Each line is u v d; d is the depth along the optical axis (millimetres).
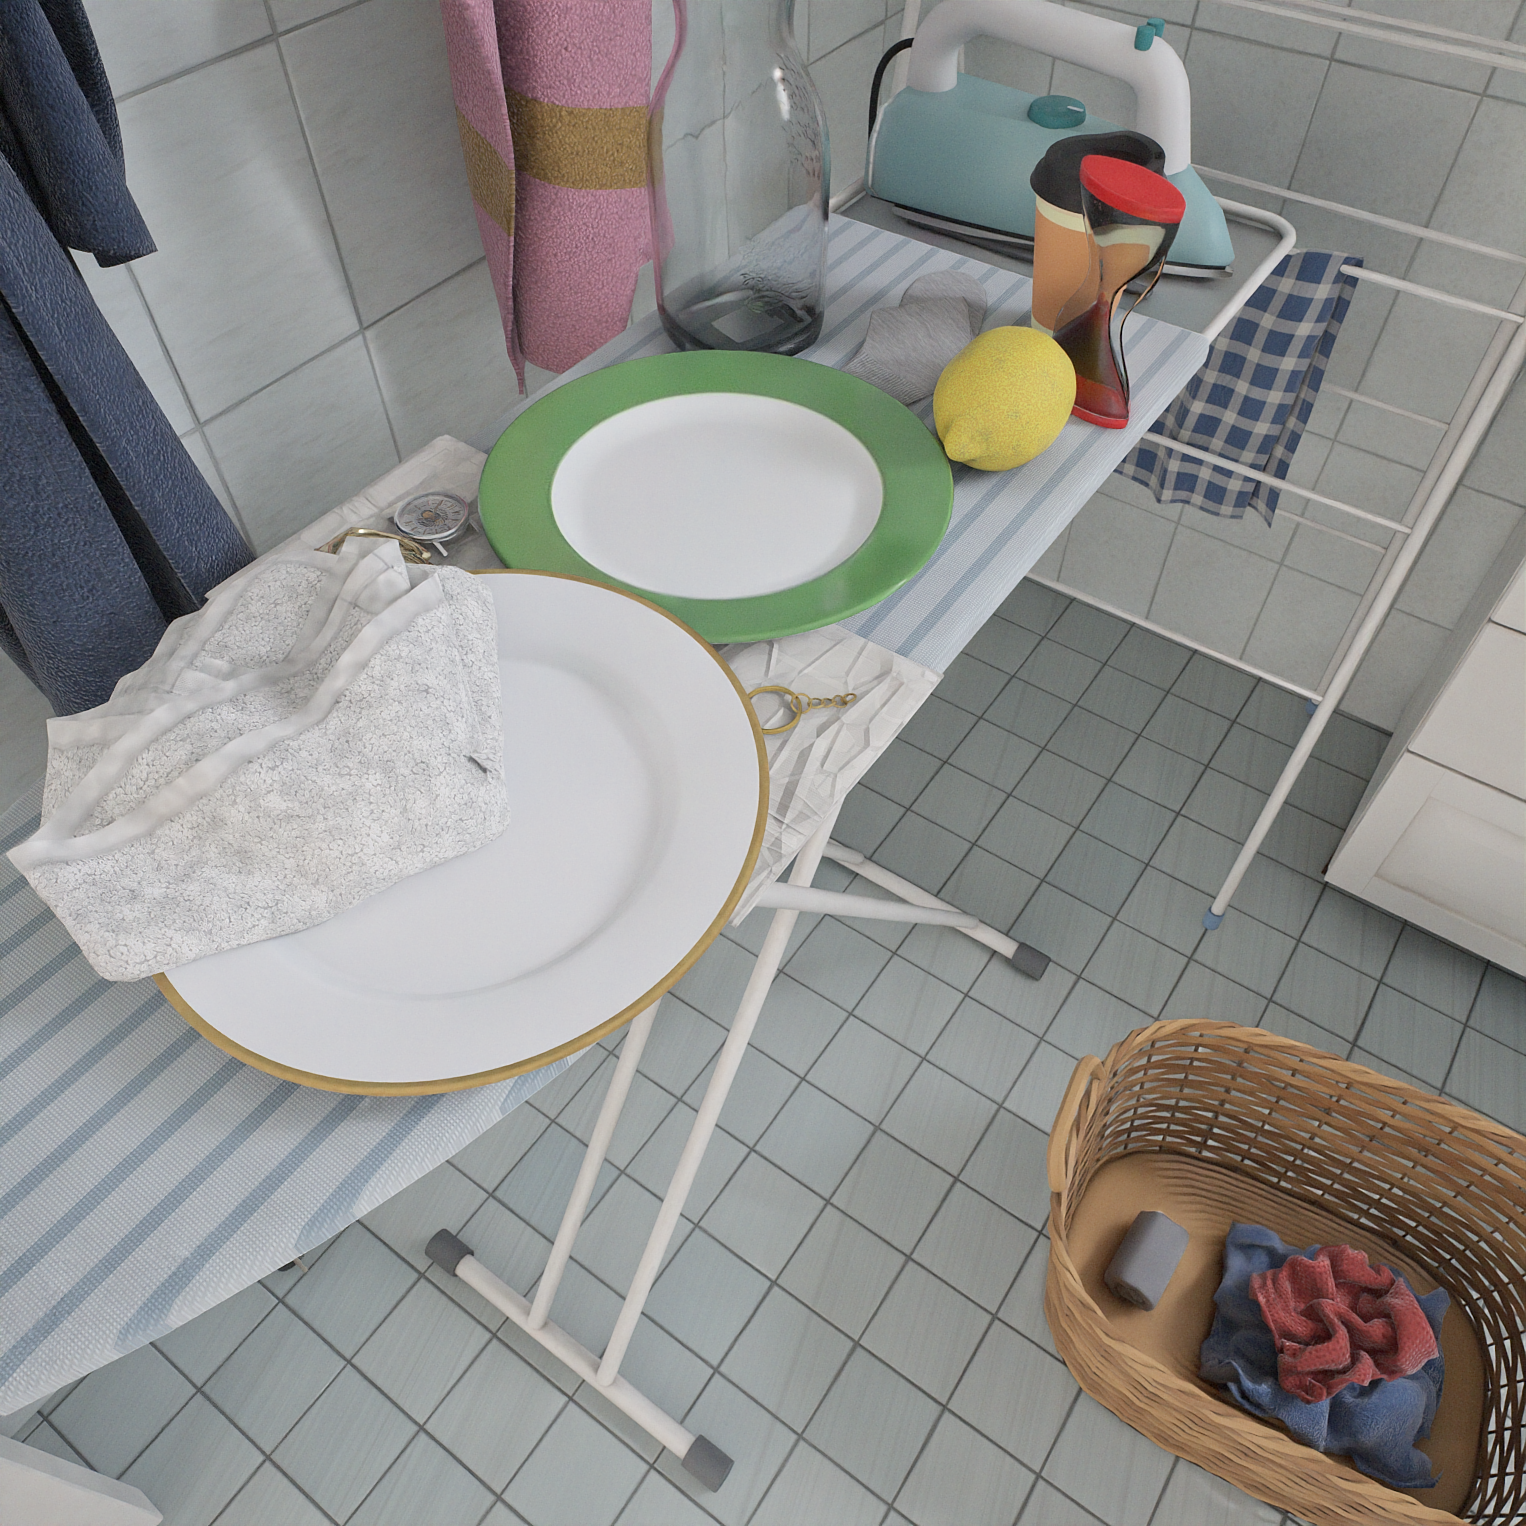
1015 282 834
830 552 639
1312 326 1110
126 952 445
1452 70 1187
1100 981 1476
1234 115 1327
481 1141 1347
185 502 652
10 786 838
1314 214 1345
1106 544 1811
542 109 778
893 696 582
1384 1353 1106
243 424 864
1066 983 1474
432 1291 1246
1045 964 1455
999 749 1712
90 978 486
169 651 536
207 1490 1132
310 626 529
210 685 498
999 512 674
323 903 474
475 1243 1277
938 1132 1354
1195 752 1709
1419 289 1050
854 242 869
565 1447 1155
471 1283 1230
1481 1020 1443
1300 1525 1117
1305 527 1601
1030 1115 1367
